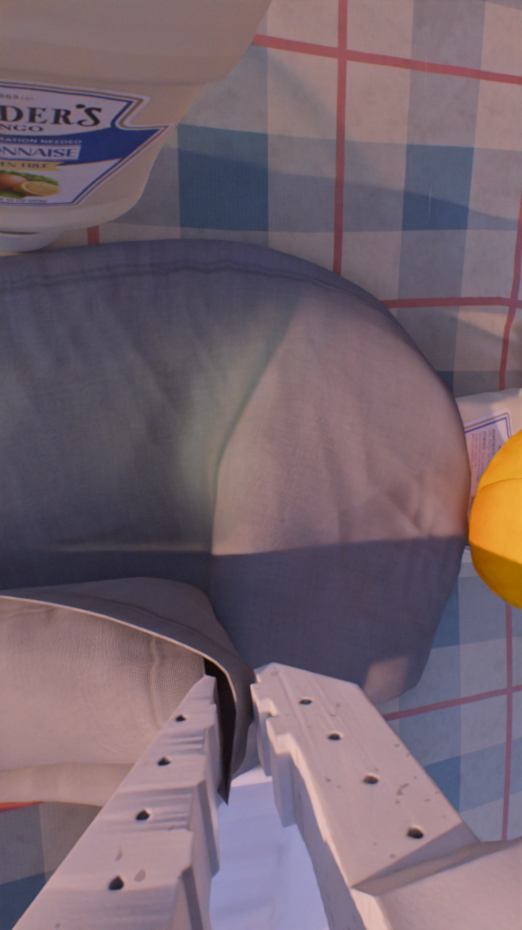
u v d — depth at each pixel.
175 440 0.215
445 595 0.222
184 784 0.082
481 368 0.263
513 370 0.269
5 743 0.133
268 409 0.193
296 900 0.230
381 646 0.203
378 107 0.228
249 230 0.216
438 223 0.245
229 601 0.177
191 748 0.090
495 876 0.054
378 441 0.195
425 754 0.281
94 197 0.142
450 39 0.236
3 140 0.104
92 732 0.117
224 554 0.182
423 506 0.204
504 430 0.221
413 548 0.208
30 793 0.187
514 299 0.264
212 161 0.208
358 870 0.065
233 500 0.186
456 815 0.071
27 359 0.194
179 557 0.218
